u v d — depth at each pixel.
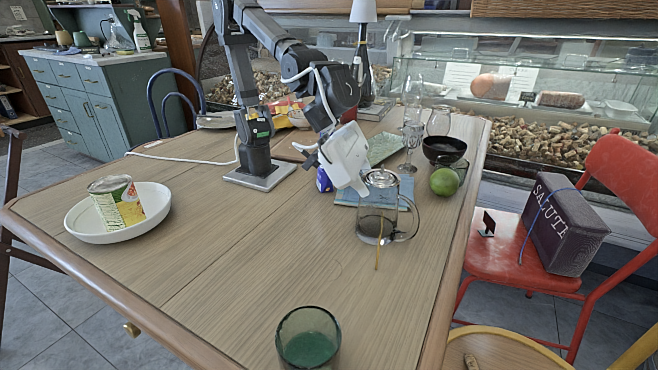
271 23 0.578
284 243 0.602
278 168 0.857
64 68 2.042
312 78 0.487
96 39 2.378
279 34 0.557
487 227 1.052
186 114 2.617
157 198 0.718
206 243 0.602
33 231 0.636
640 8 1.208
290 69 0.515
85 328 1.255
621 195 0.883
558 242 0.877
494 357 0.697
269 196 0.753
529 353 0.707
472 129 1.167
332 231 0.634
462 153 0.833
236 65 0.708
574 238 0.818
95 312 1.322
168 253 0.578
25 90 3.400
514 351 0.710
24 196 0.754
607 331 1.240
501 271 0.917
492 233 1.071
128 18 2.006
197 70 2.217
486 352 0.708
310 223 0.658
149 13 2.237
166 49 2.383
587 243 0.809
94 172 0.864
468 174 0.851
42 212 0.695
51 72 2.165
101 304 1.358
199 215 0.684
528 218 1.102
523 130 1.498
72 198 0.746
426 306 0.474
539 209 0.971
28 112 3.419
